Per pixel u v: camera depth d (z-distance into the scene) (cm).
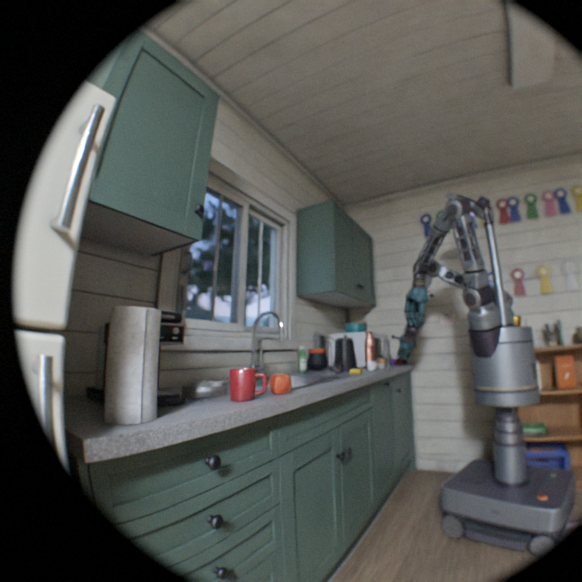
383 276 281.6
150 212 86.7
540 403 204.1
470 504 133.4
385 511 172.2
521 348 142.9
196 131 107.0
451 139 214.1
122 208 78.4
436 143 218.9
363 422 148.3
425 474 225.2
